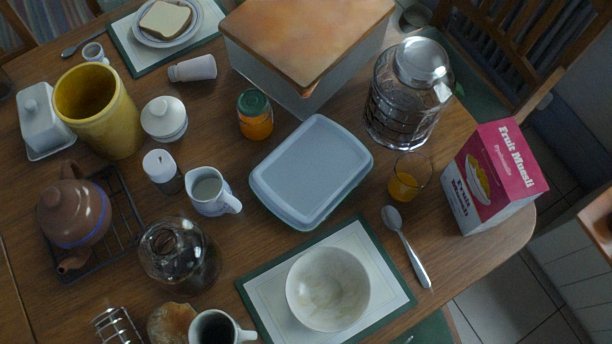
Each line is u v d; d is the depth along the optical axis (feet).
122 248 2.745
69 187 2.477
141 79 3.311
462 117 3.159
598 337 4.505
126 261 2.769
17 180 2.994
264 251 2.792
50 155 3.068
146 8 3.502
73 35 3.501
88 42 3.467
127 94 2.757
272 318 2.615
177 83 3.291
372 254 2.761
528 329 4.896
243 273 2.738
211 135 3.115
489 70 6.207
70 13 6.825
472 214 2.596
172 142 3.097
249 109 2.784
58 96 2.653
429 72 2.401
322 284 2.673
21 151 3.084
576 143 5.322
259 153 3.057
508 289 5.087
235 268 2.751
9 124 3.176
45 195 2.332
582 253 4.192
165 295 2.686
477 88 4.376
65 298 2.673
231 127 3.139
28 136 2.880
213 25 3.486
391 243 2.804
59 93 2.663
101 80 2.860
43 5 6.922
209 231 2.845
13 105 3.243
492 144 2.236
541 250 4.842
